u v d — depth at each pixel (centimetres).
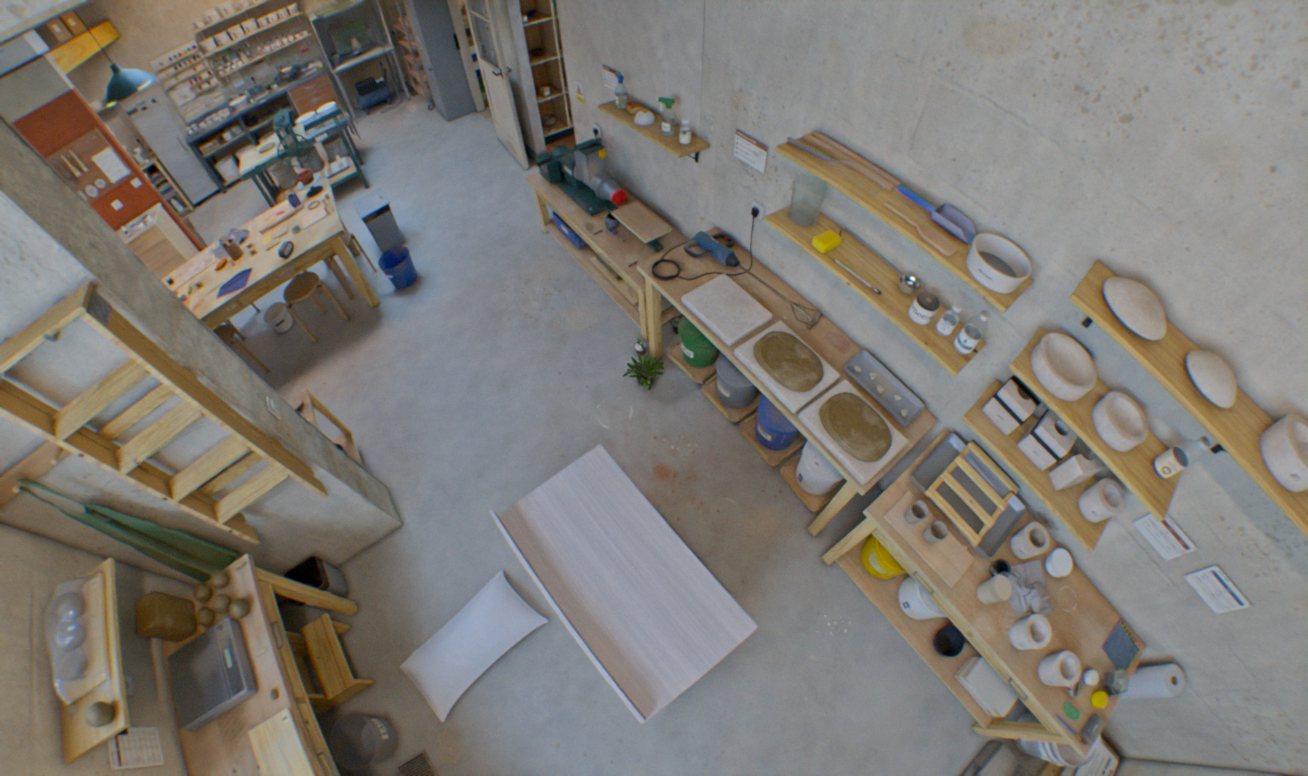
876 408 203.8
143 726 101.8
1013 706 185.8
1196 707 123.8
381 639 219.8
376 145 499.7
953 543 169.7
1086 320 119.0
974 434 185.5
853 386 209.9
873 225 176.2
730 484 270.8
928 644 207.2
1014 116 106.7
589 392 303.3
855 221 182.9
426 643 213.8
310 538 208.4
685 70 208.8
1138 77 73.8
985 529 166.8
